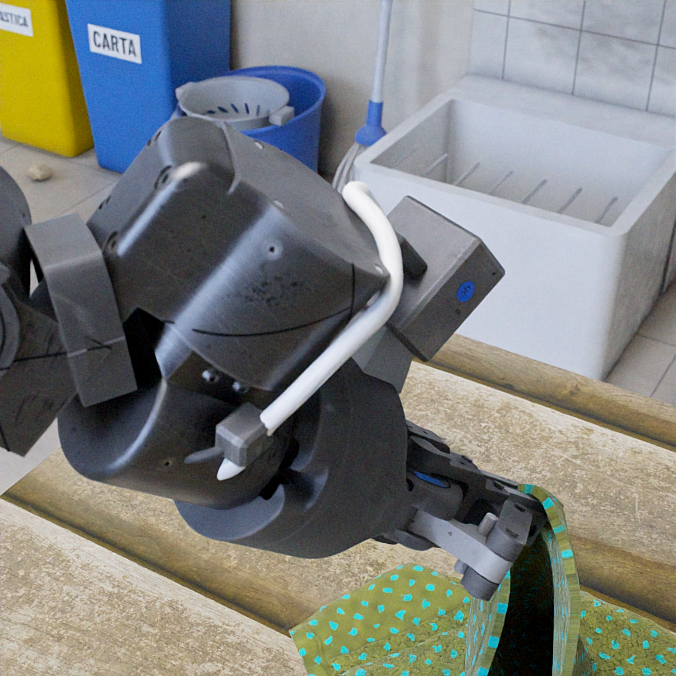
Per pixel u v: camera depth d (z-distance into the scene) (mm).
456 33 2319
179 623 662
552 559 499
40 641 651
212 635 655
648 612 669
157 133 320
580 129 2126
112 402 338
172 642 651
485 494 445
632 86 2175
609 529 725
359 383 376
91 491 754
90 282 299
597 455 784
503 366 868
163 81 2437
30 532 723
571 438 799
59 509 740
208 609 671
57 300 298
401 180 1948
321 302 311
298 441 358
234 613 668
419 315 372
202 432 333
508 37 2259
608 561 703
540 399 835
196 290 310
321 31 2488
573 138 2143
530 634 618
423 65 2397
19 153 2756
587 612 630
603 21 2142
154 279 307
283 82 2518
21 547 712
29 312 298
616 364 2052
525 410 824
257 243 303
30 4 2521
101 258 299
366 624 643
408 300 374
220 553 708
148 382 328
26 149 2774
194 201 296
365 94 2510
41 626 660
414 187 1941
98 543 715
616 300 1889
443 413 821
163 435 325
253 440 327
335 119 2587
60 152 2738
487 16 2260
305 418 358
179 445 330
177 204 296
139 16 2371
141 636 654
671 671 603
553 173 2201
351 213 344
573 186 2192
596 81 2208
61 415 354
